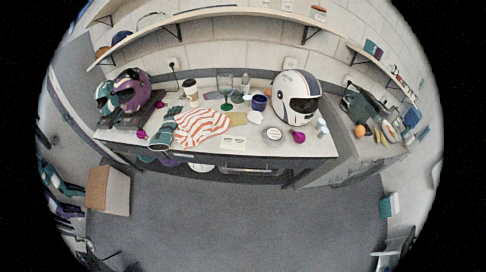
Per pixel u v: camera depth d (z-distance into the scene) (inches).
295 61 23.45
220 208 42.38
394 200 21.16
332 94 29.89
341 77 24.94
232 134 21.98
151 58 23.80
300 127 23.36
